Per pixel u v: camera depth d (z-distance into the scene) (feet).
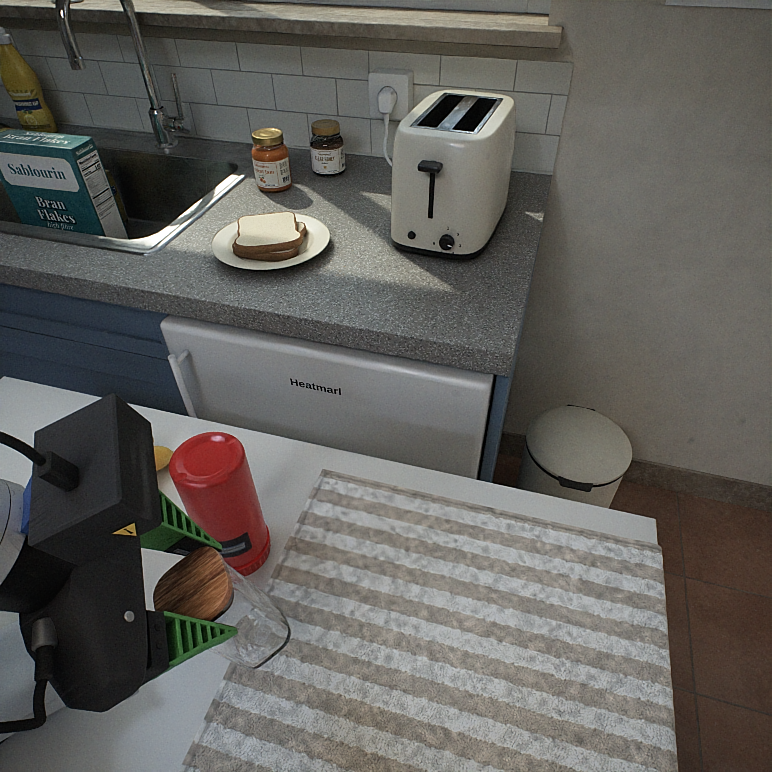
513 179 3.802
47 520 0.803
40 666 0.868
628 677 1.860
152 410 2.823
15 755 1.727
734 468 5.173
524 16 3.546
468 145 2.621
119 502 0.791
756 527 5.229
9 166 3.407
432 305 2.720
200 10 3.805
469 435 2.857
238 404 3.252
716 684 4.233
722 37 3.152
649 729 1.742
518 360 5.074
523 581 2.116
